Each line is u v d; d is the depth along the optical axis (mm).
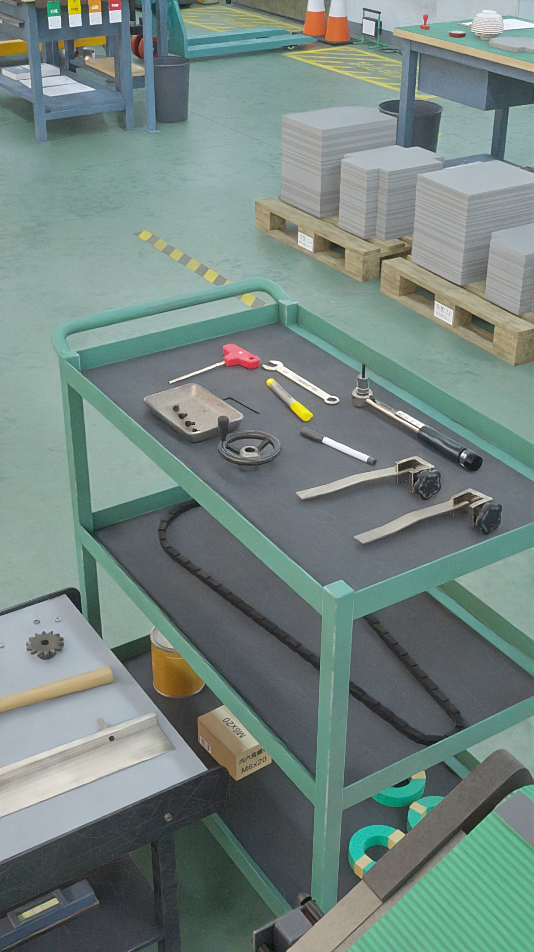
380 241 4789
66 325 2123
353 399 2003
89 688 1941
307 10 9311
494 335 4120
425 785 2187
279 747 1735
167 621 1988
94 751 1810
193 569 2164
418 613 2076
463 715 1849
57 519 3209
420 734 1792
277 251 5052
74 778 1761
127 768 1784
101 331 4305
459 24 5284
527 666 1953
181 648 1964
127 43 6569
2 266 4877
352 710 1857
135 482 3382
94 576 2320
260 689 1899
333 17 9072
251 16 10213
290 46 8917
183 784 1748
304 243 5011
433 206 4384
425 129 5597
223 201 5651
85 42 7969
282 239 5149
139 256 4987
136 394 2042
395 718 1826
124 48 6572
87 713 1889
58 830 1676
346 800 1674
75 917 1920
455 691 1898
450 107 7353
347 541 1652
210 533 2292
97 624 2380
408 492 1767
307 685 1908
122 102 6724
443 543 1649
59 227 5307
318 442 1898
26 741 1832
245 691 1894
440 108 5701
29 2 6168
